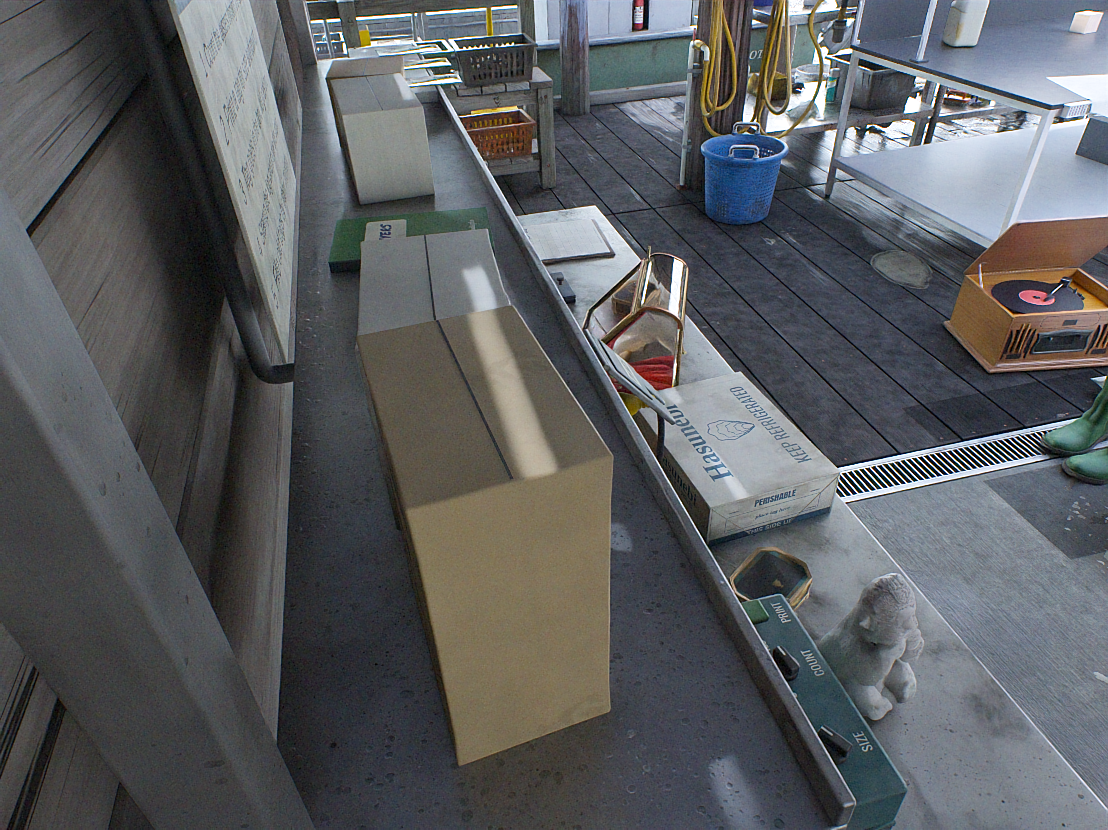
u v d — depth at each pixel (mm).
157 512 187
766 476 1025
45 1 401
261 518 653
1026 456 2495
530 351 340
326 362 659
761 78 4100
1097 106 2897
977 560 2132
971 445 2536
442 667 314
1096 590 2038
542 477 272
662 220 4179
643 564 458
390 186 959
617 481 519
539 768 358
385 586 451
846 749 652
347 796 352
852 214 4137
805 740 345
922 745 796
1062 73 3236
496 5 4417
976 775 771
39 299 147
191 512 470
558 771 357
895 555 2155
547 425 295
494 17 7389
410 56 1575
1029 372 2862
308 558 472
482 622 307
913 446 2538
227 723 211
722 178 3957
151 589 175
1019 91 3056
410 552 317
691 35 6169
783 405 2750
